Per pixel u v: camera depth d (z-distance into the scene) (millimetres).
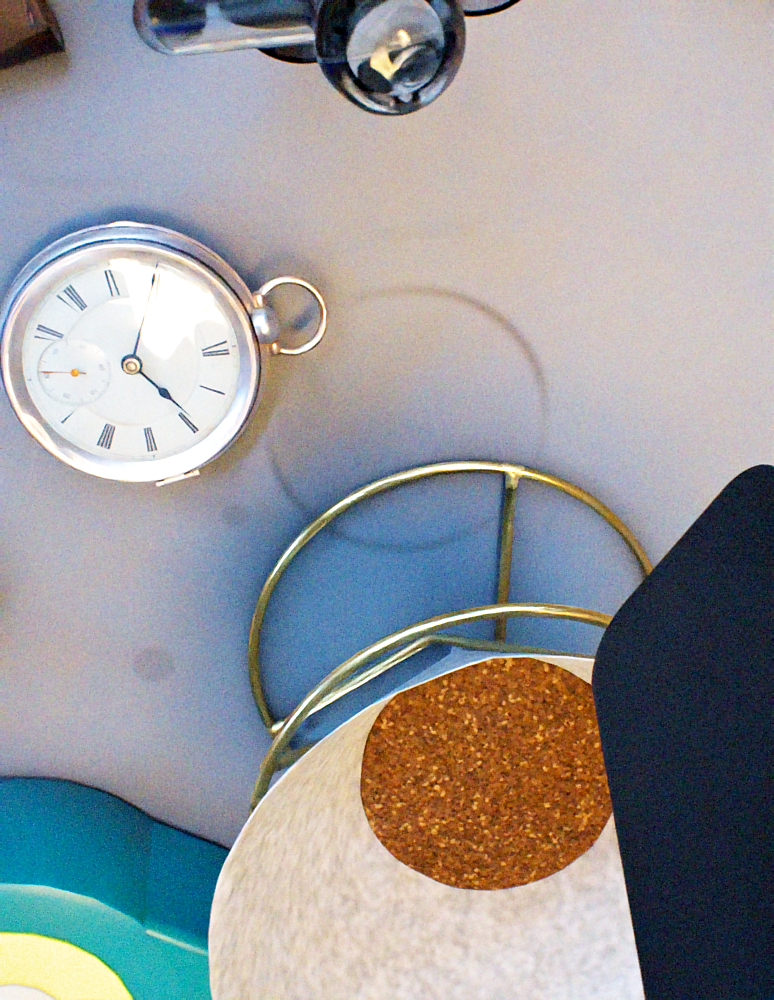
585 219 272
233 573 299
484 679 260
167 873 310
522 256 274
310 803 243
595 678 103
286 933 244
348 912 262
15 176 258
